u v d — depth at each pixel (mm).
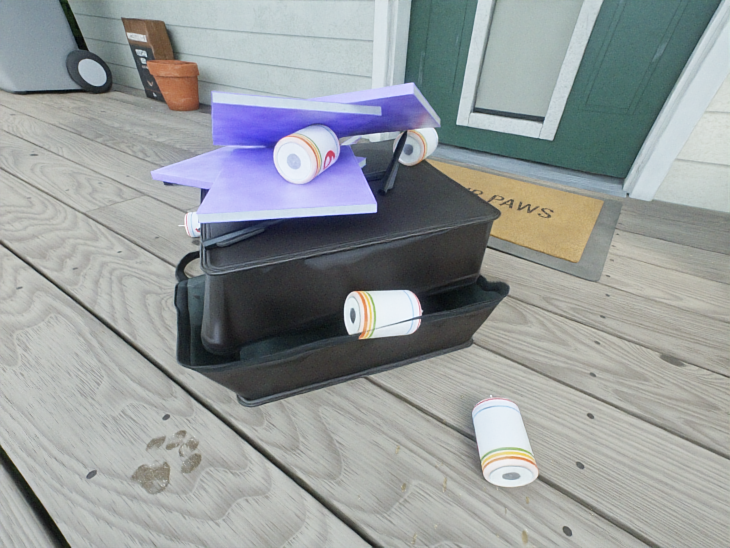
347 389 436
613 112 1055
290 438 380
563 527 323
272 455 367
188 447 367
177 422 389
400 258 389
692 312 598
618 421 416
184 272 623
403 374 460
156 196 892
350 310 374
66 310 531
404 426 398
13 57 1733
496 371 470
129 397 413
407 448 377
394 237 364
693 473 372
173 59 1841
